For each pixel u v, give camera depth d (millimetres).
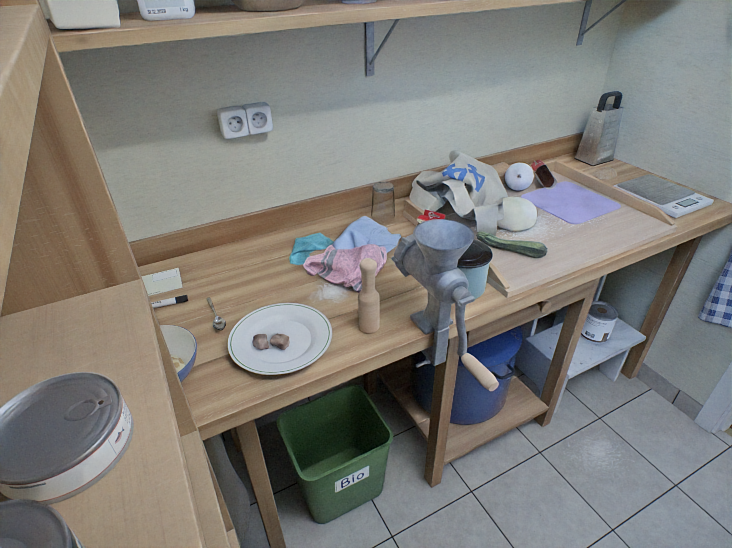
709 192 1456
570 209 1349
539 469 1578
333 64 1171
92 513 333
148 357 457
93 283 542
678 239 1282
